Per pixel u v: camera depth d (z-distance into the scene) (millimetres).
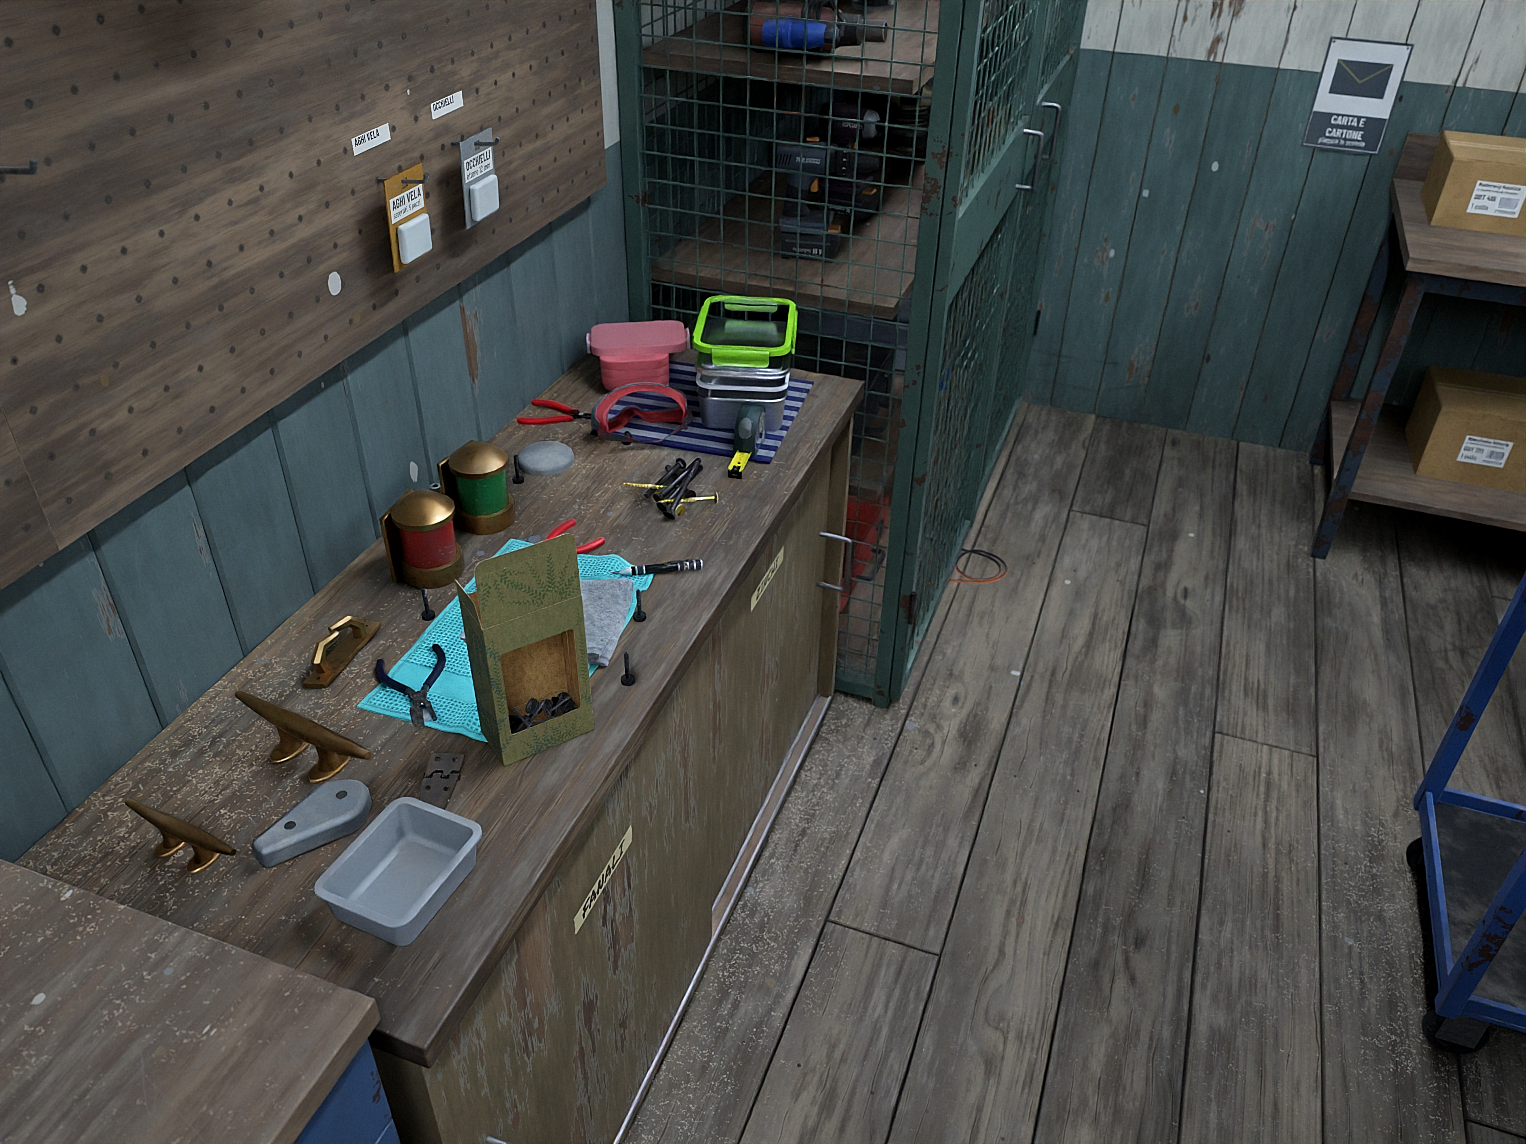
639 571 1632
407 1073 1114
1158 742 2625
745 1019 2050
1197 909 2289
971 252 2252
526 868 1228
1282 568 3173
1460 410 3021
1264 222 3346
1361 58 3043
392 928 1109
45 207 1060
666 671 1484
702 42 2012
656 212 2374
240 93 1244
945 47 1868
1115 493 3463
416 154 1548
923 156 2928
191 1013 952
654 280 2431
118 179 1126
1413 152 3105
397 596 1596
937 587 2962
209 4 1181
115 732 1317
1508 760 2601
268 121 1290
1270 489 3498
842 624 2748
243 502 1431
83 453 1157
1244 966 2157
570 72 1871
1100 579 3115
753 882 2289
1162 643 2906
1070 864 2341
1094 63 3272
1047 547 3231
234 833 1258
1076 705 2717
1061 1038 2033
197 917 1171
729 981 2110
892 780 2515
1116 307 3627
